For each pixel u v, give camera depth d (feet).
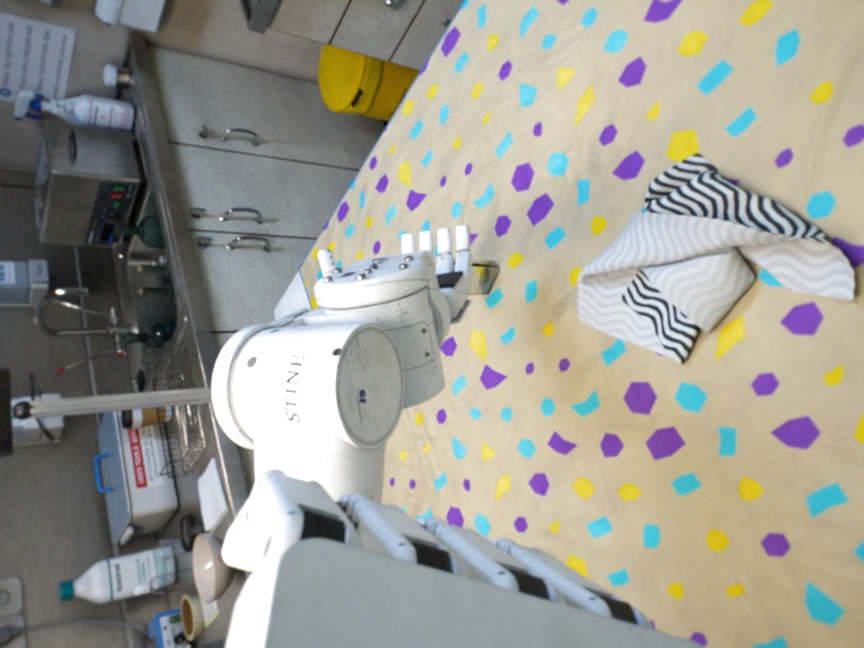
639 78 2.121
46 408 3.133
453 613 0.300
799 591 1.746
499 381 2.655
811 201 1.713
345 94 6.265
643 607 2.130
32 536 5.234
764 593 1.820
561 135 2.383
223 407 1.302
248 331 1.364
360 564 0.298
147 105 5.699
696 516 1.979
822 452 1.698
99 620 5.078
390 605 0.287
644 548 2.125
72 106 5.896
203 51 6.581
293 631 0.255
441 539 0.473
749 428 1.849
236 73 6.738
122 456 5.102
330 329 1.282
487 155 2.697
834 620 1.679
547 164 2.438
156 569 5.151
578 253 2.327
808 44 1.714
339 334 1.250
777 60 1.777
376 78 6.207
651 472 2.101
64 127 5.706
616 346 2.203
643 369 2.121
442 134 2.929
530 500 2.525
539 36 2.462
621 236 2.090
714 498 1.933
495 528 2.682
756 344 1.831
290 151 6.512
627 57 2.156
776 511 1.792
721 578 1.919
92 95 6.564
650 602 2.109
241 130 6.084
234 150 6.098
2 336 5.958
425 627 0.286
